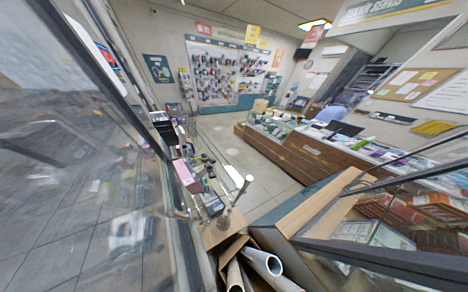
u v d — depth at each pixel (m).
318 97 3.099
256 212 1.219
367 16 1.429
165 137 0.502
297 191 1.474
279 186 1.525
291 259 0.507
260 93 4.166
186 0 1.951
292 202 0.860
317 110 3.140
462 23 1.034
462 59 1.092
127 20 1.929
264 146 1.918
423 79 1.282
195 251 0.661
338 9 1.910
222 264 0.588
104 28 0.965
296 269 0.503
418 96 1.342
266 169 1.786
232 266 0.565
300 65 4.160
